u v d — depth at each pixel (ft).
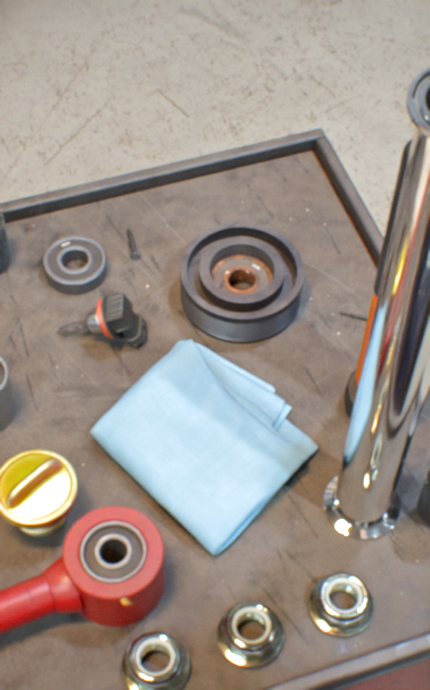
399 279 1.751
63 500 2.287
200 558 2.362
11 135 7.684
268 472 2.408
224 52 8.228
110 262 2.821
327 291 2.783
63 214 2.910
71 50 8.203
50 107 7.852
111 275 2.797
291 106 7.914
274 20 8.451
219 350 2.673
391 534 2.405
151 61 8.153
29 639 2.252
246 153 3.001
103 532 2.245
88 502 2.432
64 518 2.372
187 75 8.075
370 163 7.608
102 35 8.307
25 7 8.472
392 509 2.421
